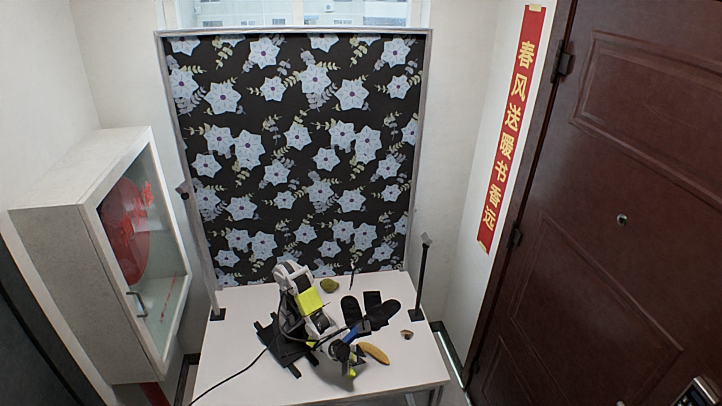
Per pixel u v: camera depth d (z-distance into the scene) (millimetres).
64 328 997
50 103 1006
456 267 2064
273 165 1366
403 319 1507
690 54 694
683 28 701
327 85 1252
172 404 1764
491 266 1669
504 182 1507
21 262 841
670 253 795
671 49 738
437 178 1777
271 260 1593
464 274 1965
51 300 953
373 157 1429
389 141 1407
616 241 960
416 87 1317
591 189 1040
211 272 1547
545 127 1222
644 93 826
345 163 1419
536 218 1315
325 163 1403
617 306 959
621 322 946
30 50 892
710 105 665
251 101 1230
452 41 1449
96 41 1174
